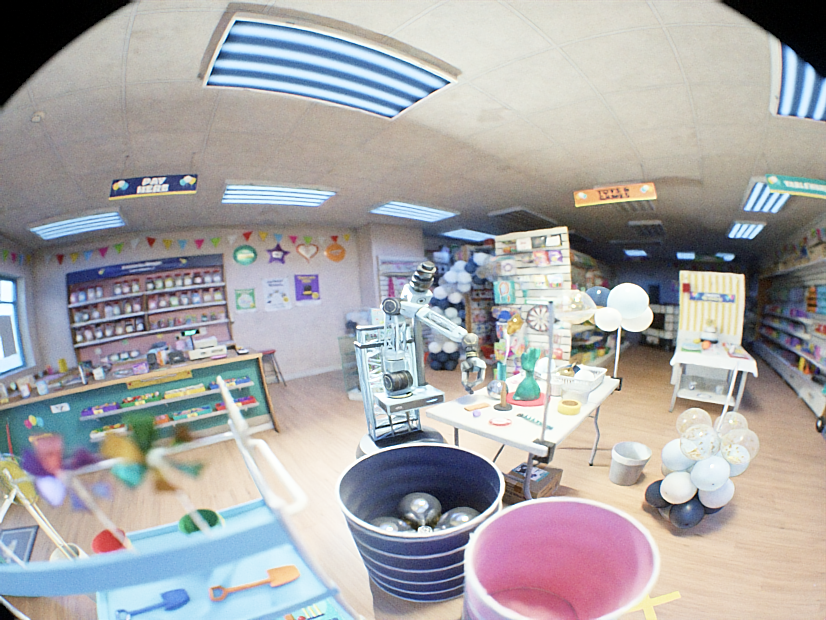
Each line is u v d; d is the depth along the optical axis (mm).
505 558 760
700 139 1095
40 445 140
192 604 340
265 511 805
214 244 3279
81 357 2246
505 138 1789
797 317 2160
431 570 741
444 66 890
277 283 4094
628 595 400
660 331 5202
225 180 2005
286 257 4100
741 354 1836
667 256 7092
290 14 320
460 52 755
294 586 496
